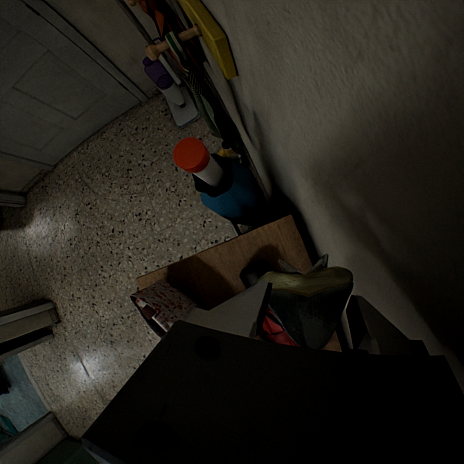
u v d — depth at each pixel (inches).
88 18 26.39
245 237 14.22
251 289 4.22
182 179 56.32
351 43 2.15
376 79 2.16
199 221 55.54
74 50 31.61
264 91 8.26
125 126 59.45
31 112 39.36
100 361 61.10
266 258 14.00
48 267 64.61
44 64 30.35
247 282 12.43
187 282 14.81
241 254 14.25
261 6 3.72
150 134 58.01
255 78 8.46
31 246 66.44
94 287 60.88
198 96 17.16
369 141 3.12
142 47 39.80
